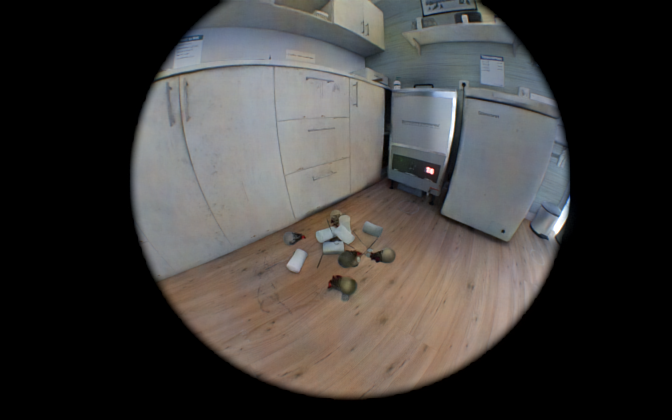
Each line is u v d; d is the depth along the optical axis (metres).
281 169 0.608
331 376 0.147
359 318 0.339
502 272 0.348
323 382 0.125
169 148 0.227
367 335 0.279
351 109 0.789
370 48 1.124
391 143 1.068
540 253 0.297
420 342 0.225
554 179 0.363
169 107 0.174
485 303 0.264
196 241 0.353
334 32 0.817
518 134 0.344
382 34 1.036
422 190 0.987
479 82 0.677
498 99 0.368
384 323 0.315
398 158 1.064
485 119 0.458
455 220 0.782
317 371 0.158
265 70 0.397
